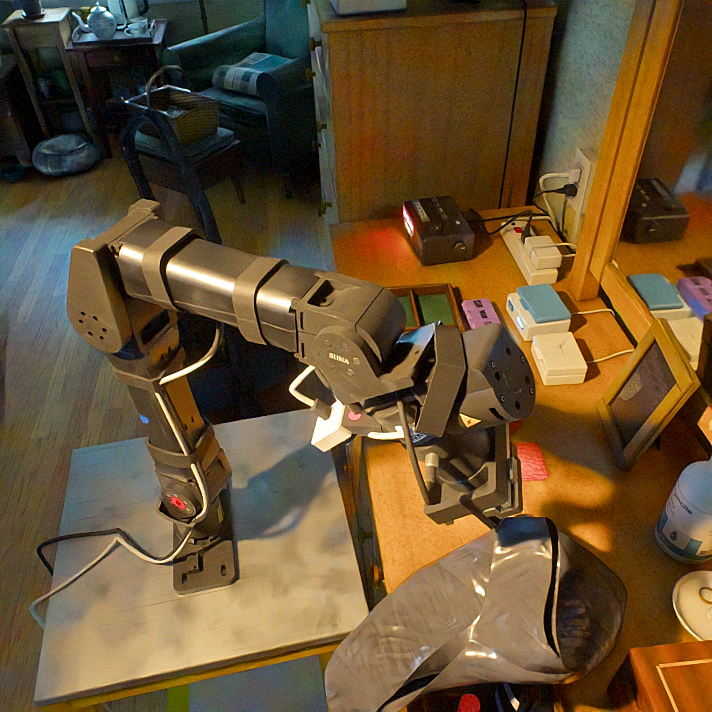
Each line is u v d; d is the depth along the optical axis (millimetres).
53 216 3198
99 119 3535
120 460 949
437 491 565
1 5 3516
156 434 693
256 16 3704
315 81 1933
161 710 1463
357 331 458
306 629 750
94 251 510
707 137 799
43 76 3599
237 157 3058
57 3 3528
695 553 777
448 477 543
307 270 501
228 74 3193
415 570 805
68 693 706
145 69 3820
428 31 1277
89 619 768
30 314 2599
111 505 890
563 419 985
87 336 594
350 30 1247
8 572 1737
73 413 2175
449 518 544
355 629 711
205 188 2956
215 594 786
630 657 626
